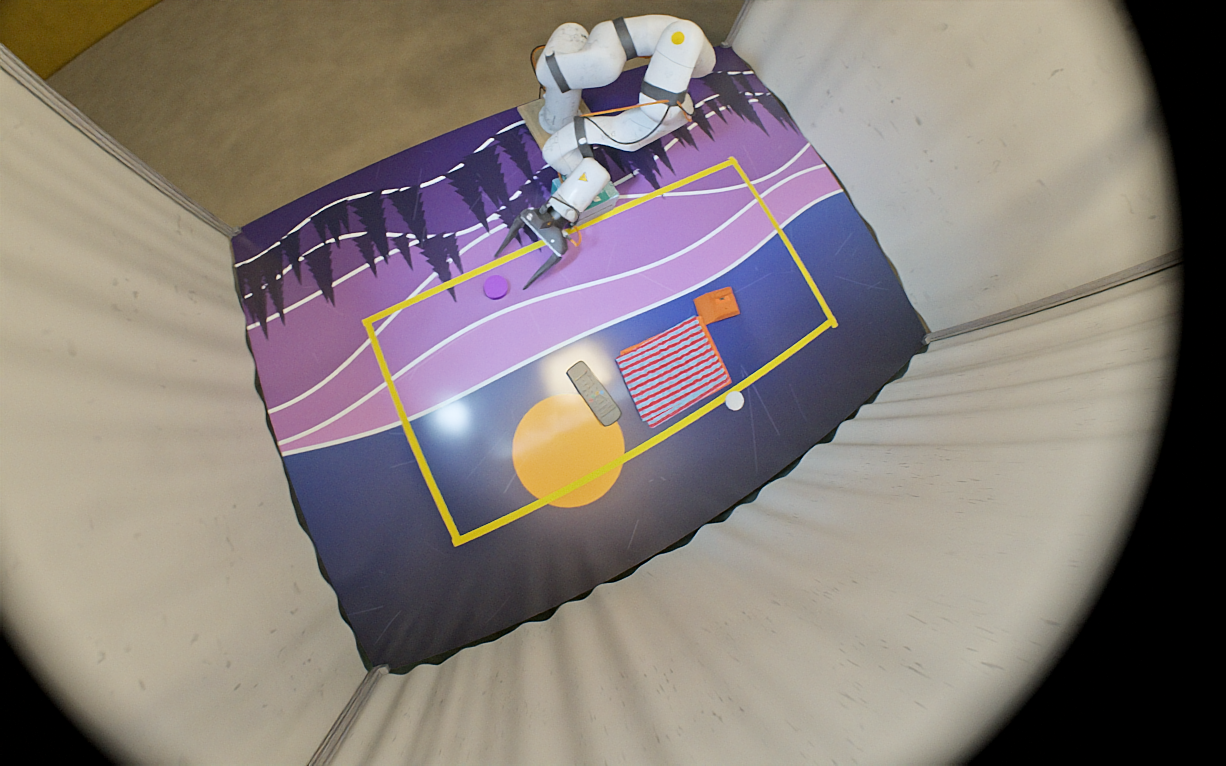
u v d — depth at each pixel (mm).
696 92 1227
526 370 942
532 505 846
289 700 455
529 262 1026
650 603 648
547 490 858
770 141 1178
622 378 942
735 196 1107
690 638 490
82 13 2284
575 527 832
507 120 1163
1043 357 493
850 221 1100
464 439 888
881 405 847
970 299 831
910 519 443
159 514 450
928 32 681
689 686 395
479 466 870
